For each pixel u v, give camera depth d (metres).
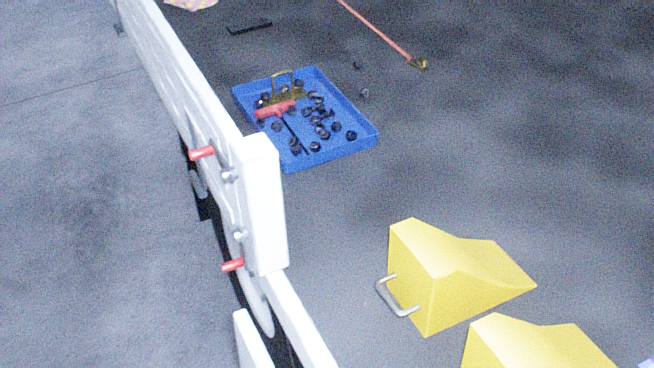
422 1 1.808
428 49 1.590
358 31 1.674
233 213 1.049
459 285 0.869
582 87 1.437
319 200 1.159
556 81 1.459
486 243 1.047
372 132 1.285
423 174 1.210
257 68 1.536
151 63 1.436
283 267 1.030
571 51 1.566
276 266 1.020
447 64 1.530
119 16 1.725
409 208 1.137
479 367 0.787
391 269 0.957
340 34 1.663
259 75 1.510
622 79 1.459
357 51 1.590
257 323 1.962
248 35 1.670
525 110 1.370
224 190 1.058
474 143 1.283
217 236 2.073
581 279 1.001
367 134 1.306
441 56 1.561
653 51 1.556
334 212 1.134
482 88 1.443
